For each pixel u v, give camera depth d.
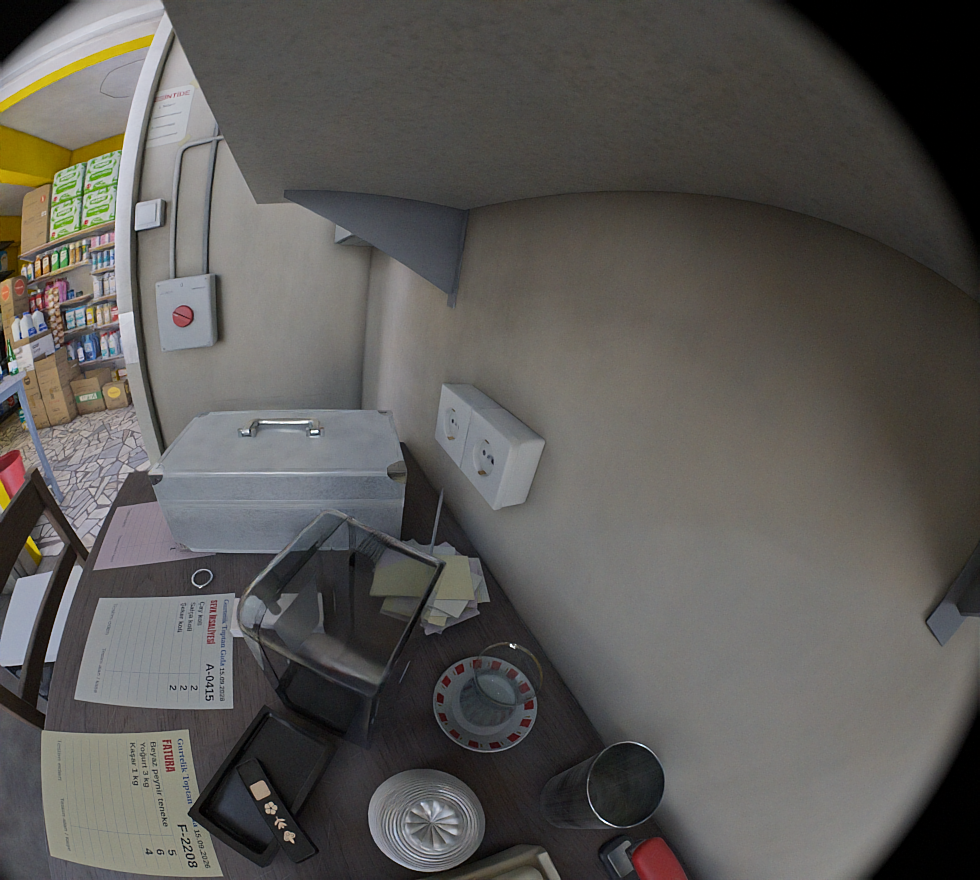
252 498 0.364
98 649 0.230
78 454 1.643
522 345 0.333
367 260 0.852
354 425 0.471
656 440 0.207
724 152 0.065
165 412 0.844
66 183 1.004
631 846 0.129
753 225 0.098
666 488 0.203
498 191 0.264
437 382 0.538
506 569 0.412
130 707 0.198
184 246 0.615
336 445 0.418
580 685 0.291
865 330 0.057
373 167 0.225
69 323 1.853
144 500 0.449
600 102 0.074
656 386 0.200
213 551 0.395
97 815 0.087
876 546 0.063
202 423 0.427
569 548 0.305
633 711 0.223
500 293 0.350
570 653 0.307
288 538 0.408
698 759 0.150
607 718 0.252
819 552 0.099
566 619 0.313
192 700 0.232
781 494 0.123
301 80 0.077
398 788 0.172
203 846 0.118
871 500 0.068
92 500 1.330
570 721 0.272
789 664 0.105
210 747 0.200
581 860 0.144
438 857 0.126
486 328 0.388
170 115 0.347
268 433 0.423
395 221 0.359
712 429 0.165
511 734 0.252
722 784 0.120
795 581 0.112
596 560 0.273
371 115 0.123
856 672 0.058
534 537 0.355
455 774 0.225
